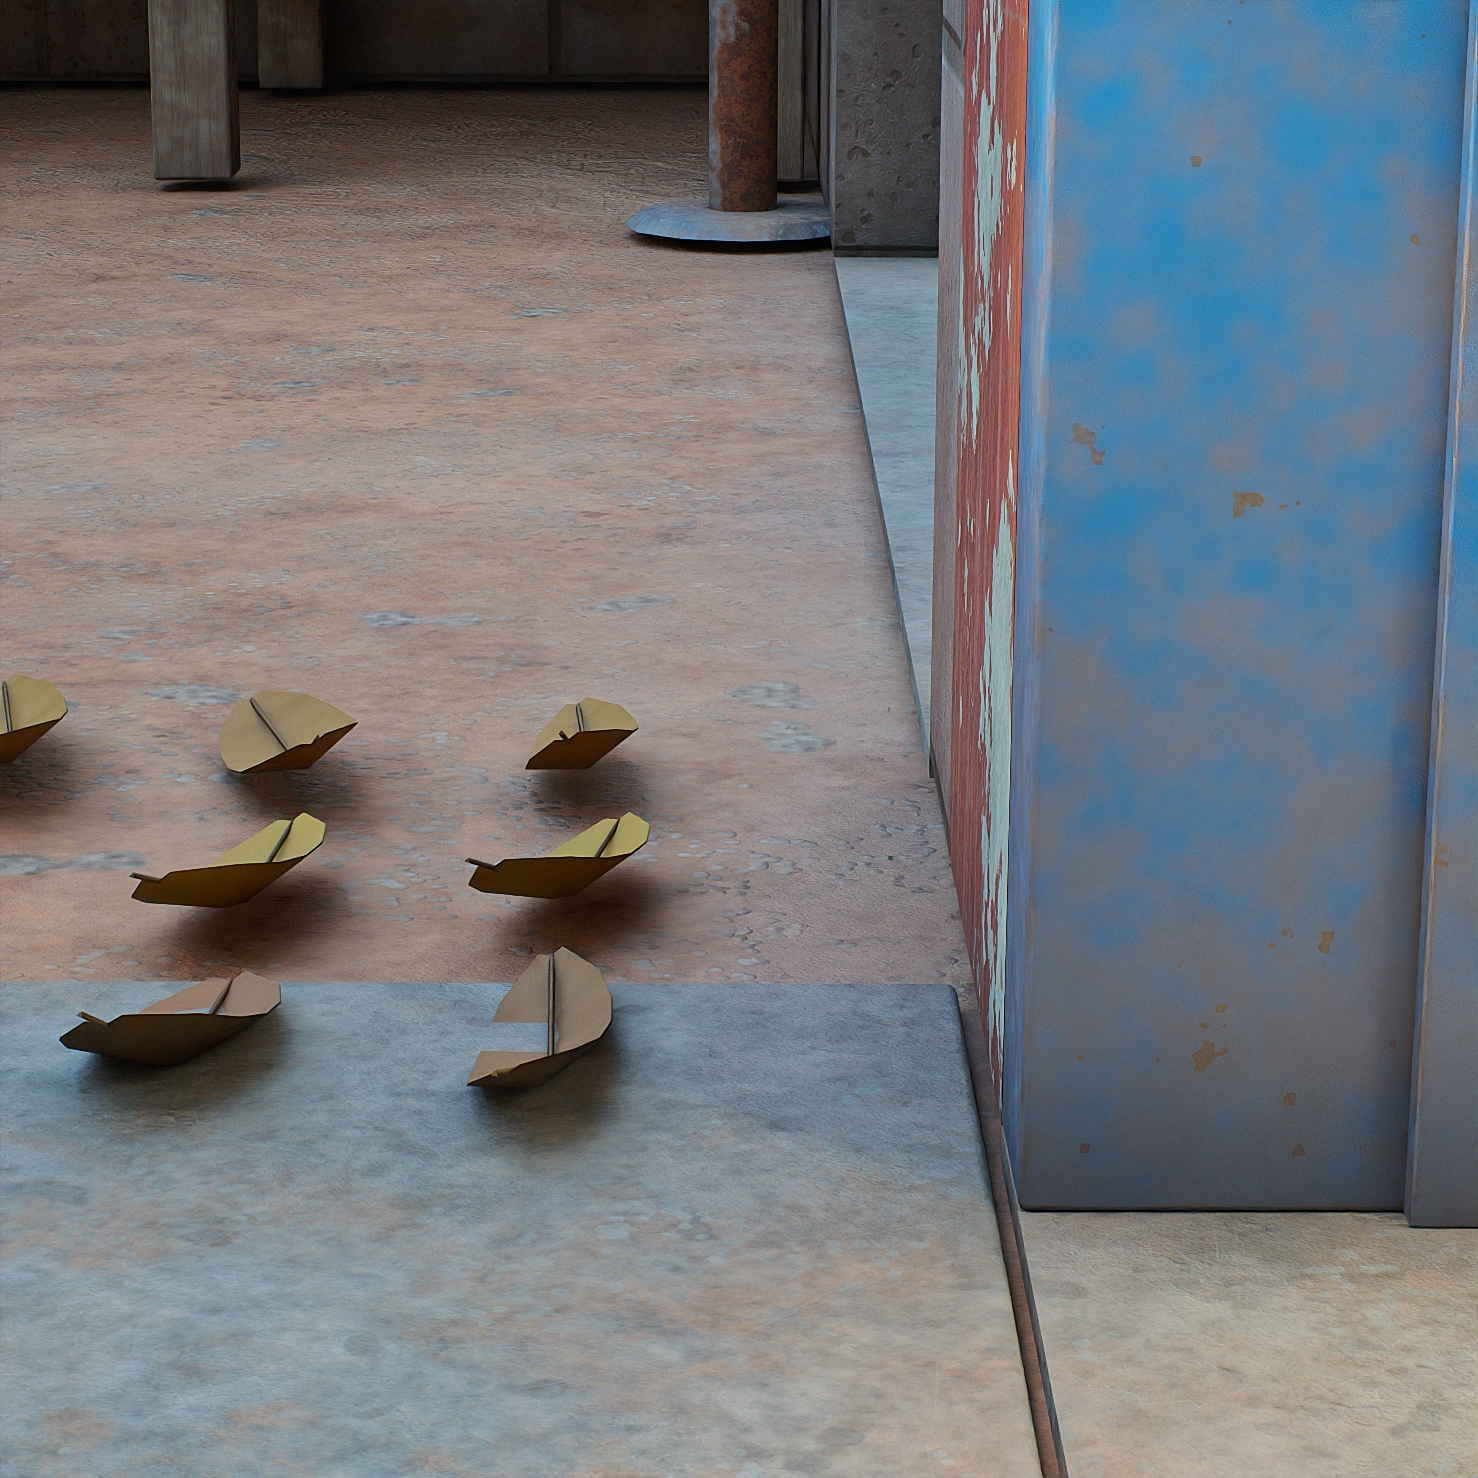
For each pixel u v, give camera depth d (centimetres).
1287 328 72.9
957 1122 82.8
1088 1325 72.6
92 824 106.9
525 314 193.6
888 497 146.5
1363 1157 77.6
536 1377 70.3
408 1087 84.8
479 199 236.7
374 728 116.8
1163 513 73.9
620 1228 77.1
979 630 90.2
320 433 162.7
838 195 207.0
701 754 114.2
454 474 154.4
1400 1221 77.6
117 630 128.8
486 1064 86.0
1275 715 75.0
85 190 240.5
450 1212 77.8
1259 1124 77.4
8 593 134.0
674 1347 71.6
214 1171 79.9
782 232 214.6
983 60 89.2
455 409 168.2
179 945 96.7
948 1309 73.3
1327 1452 67.4
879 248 207.8
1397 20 71.3
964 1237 76.7
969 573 93.9
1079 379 73.2
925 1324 72.6
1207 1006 76.7
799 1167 80.3
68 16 297.8
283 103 290.7
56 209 231.8
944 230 104.8
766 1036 88.1
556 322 191.2
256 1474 66.4
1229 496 73.8
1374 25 71.4
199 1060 86.4
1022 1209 78.1
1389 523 74.0
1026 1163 77.6
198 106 237.8
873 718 118.2
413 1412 68.8
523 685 121.9
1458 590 73.5
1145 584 74.3
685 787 110.7
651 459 157.5
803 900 100.5
